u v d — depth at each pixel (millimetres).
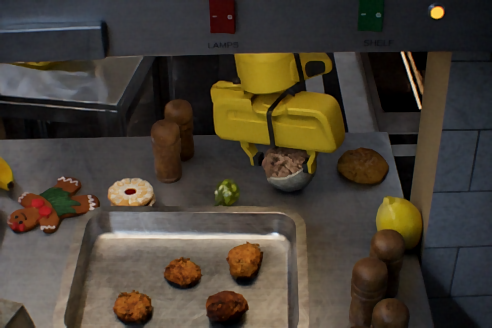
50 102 1633
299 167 1292
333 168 1382
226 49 776
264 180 1360
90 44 757
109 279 1183
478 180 1124
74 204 1302
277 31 765
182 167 1390
